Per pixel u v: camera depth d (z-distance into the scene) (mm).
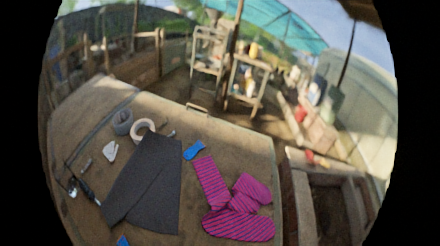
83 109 329
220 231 219
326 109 1292
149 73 1825
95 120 331
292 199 370
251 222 243
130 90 587
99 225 94
